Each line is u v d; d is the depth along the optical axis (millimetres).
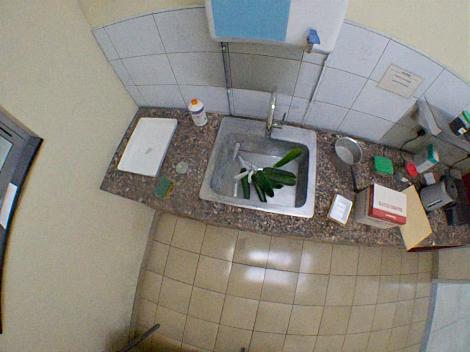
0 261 236
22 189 385
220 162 963
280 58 633
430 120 528
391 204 623
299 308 1279
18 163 401
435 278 1162
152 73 794
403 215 600
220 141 938
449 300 1042
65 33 402
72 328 523
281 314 1264
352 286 1322
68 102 555
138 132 981
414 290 1206
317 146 922
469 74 332
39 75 368
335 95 733
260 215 785
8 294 231
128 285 1150
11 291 251
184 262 1461
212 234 1566
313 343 1123
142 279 1352
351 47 502
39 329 315
